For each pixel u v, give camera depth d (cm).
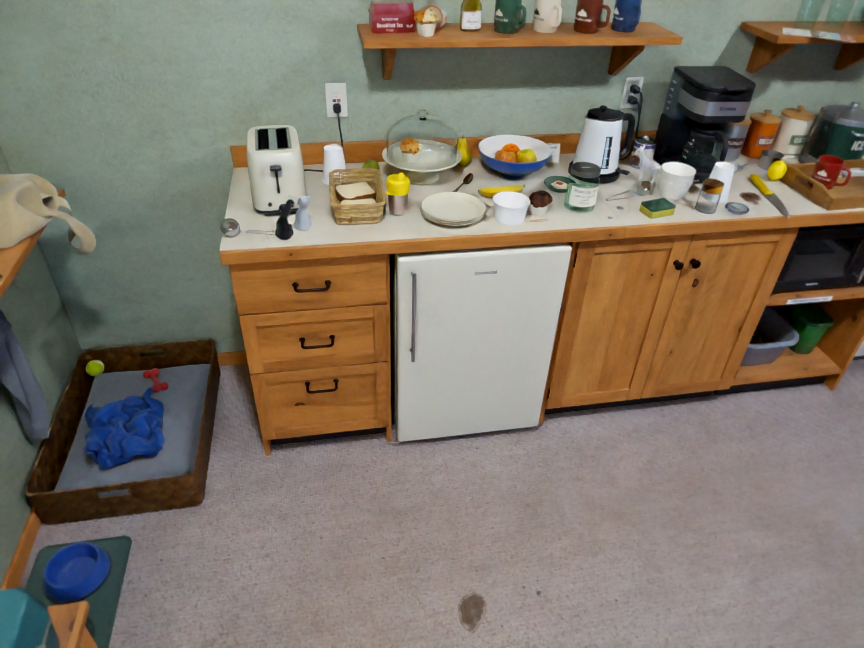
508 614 186.0
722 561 202.4
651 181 218.8
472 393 224.0
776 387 269.5
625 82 226.9
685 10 215.9
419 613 185.4
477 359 214.5
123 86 198.3
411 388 217.1
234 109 208.7
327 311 194.5
